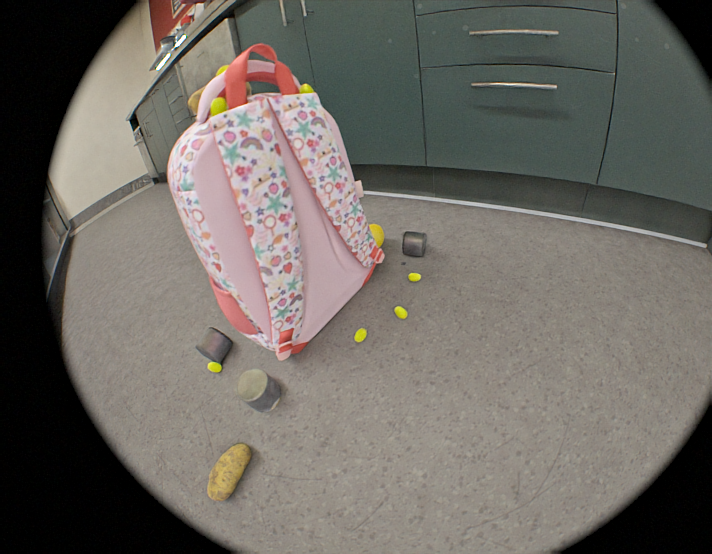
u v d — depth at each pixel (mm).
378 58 611
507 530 164
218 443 270
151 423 273
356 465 258
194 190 224
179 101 1149
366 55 618
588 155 516
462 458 254
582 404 275
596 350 341
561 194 661
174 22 1431
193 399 329
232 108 230
